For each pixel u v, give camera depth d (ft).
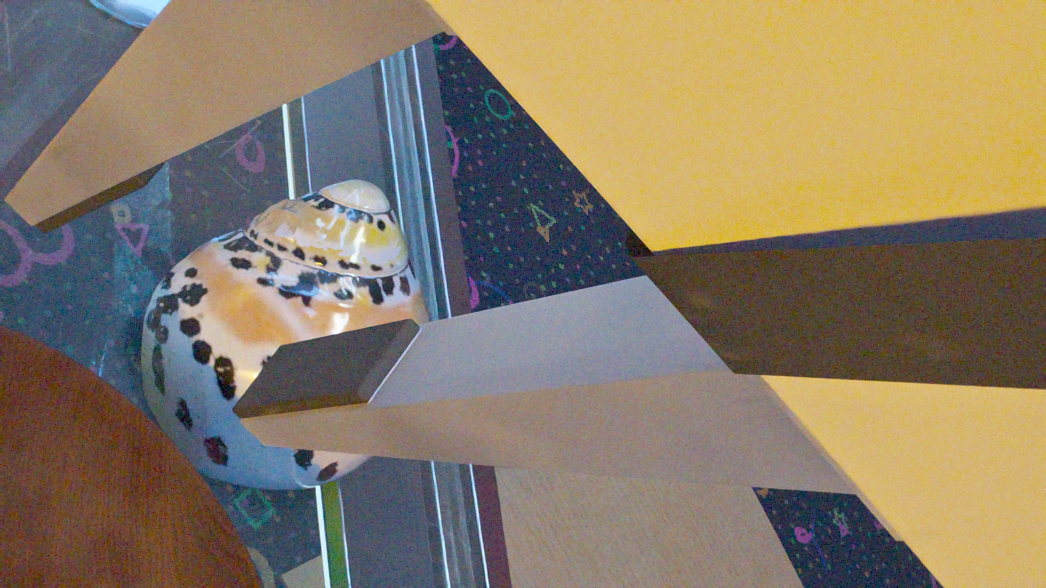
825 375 0.293
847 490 0.430
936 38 0.223
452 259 1.860
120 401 1.240
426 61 1.995
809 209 0.270
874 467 0.323
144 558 1.272
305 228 1.452
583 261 7.576
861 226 0.266
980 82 0.225
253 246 1.461
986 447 0.296
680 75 0.261
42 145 2.801
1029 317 0.233
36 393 1.227
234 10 0.406
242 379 1.397
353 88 1.914
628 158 0.286
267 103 0.435
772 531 7.624
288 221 1.464
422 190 1.905
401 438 0.573
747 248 0.288
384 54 0.385
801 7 0.234
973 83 0.226
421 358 0.568
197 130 0.470
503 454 0.535
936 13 0.220
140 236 5.738
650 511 7.064
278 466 1.444
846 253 0.253
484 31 0.279
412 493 1.687
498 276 7.080
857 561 8.109
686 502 7.270
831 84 0.243
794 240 0.279
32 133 2.765
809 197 0.267
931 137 0.240
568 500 6.713
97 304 5.465
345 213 1.460
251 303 1.417
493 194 7.318
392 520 1.649
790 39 0.240
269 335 1.403
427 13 0.363
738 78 0.254
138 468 1.261
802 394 0.316
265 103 0.435
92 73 2.632
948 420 0.296
